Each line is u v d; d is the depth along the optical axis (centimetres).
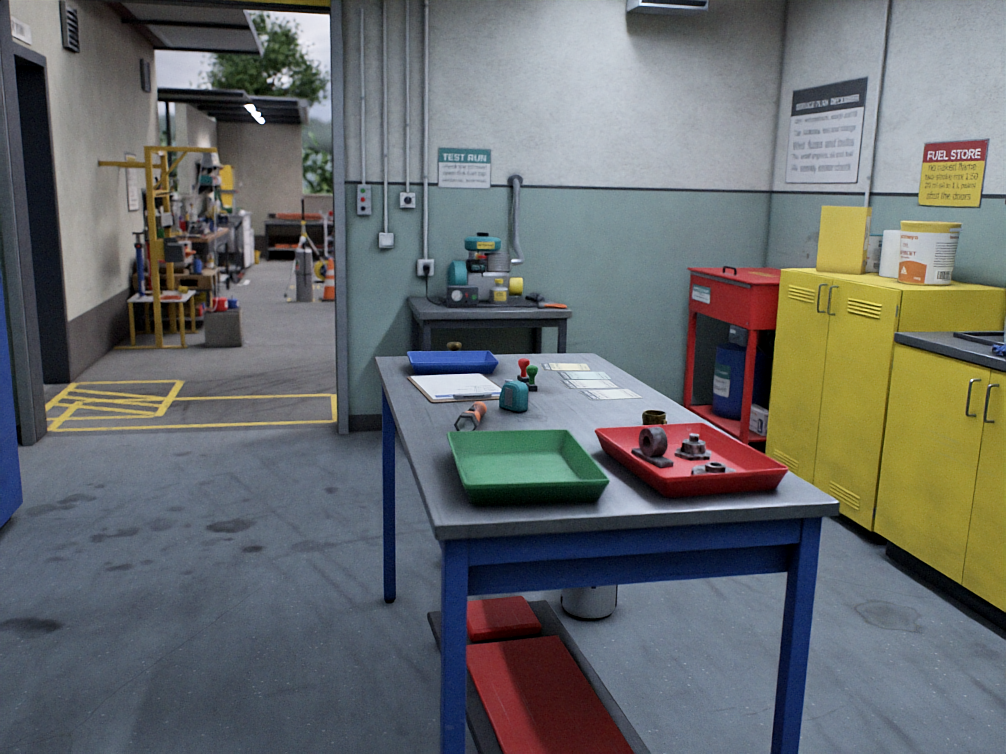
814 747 230.1
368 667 263.4
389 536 298.7
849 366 373.4
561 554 156.2
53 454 459.3
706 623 294.9
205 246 918.3
